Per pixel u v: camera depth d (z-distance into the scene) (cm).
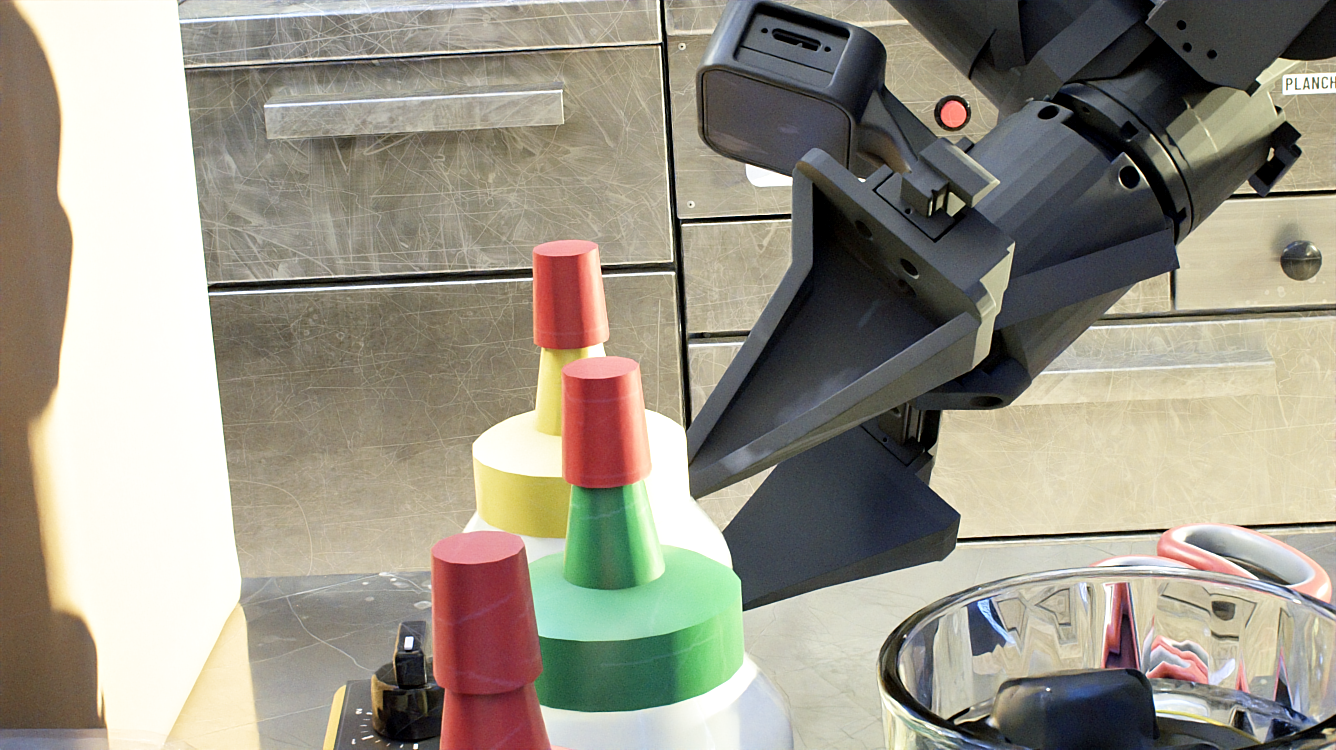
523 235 212.1
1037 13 69.5
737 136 72.9
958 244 61.1
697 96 71.8
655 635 43.5
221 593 86.8
